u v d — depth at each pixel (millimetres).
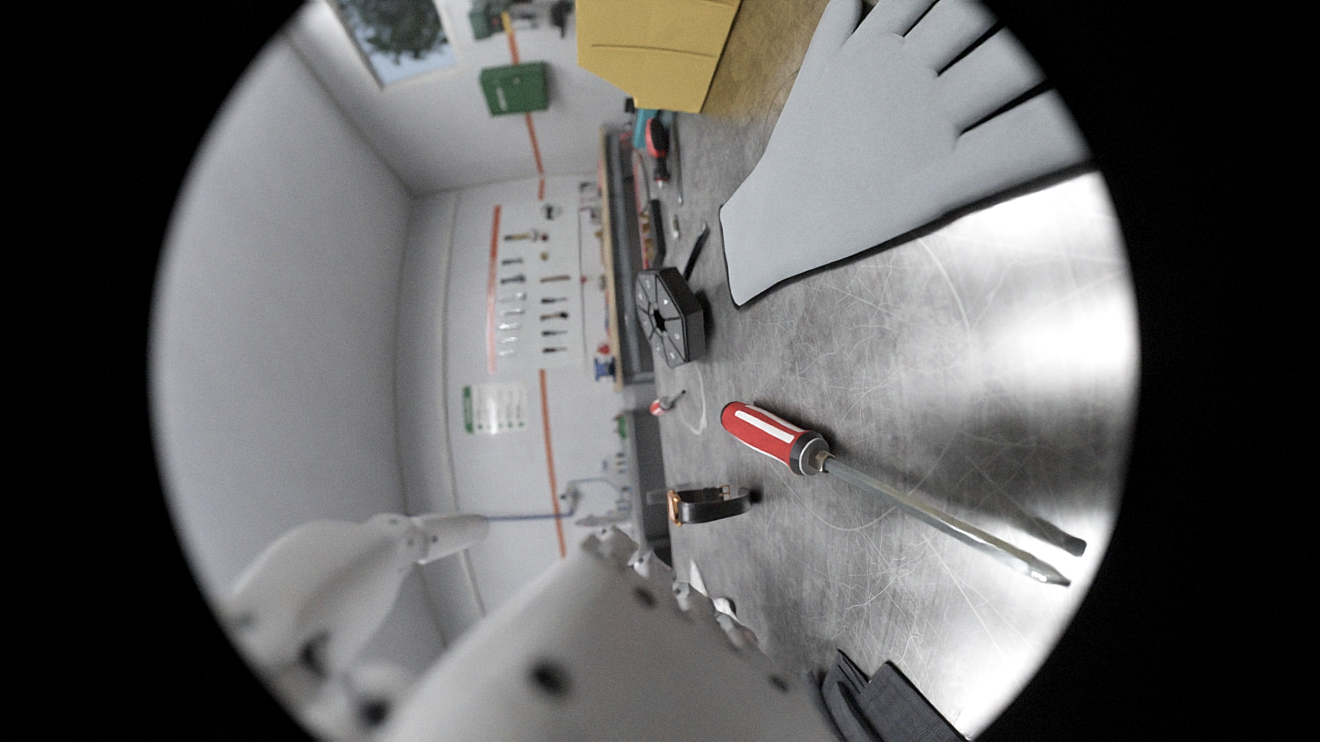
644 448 2442
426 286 2330
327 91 925
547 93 1627
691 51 168
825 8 69
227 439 616
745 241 184
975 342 60
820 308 137
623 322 1881
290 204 954
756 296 202
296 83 662
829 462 119
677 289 291
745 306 220
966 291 61
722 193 229
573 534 2273
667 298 293
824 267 130
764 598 197
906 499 76
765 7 104
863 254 103
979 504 56
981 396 59
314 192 1125
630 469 1792
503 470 2259
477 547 2134
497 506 2212
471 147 2010
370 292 1874
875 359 105
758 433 167
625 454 2208
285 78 570
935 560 68
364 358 1805
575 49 1332
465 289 2383
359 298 1741
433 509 2116
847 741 63
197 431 456
